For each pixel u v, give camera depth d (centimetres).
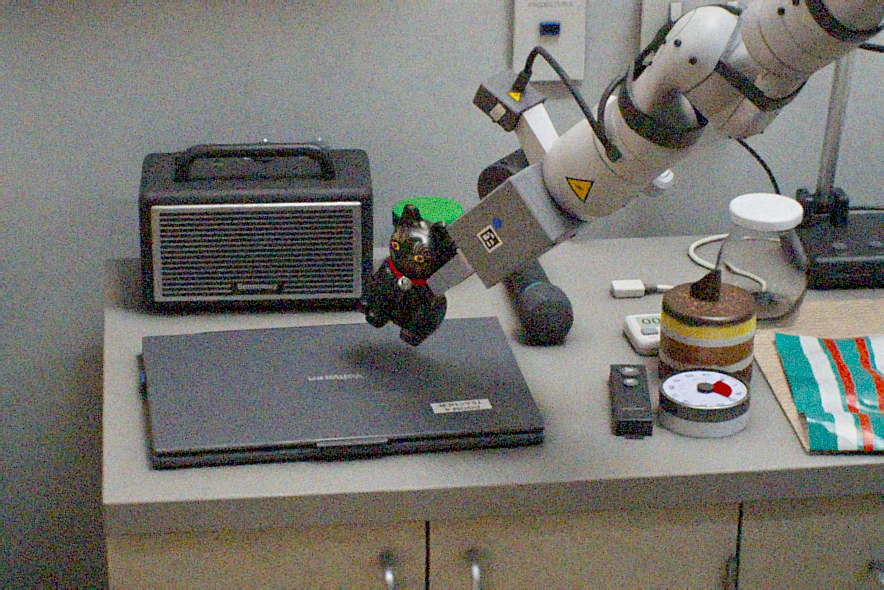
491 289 231.2
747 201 222.7
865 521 204.6
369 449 198.8
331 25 233.6
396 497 194.6
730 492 198.5
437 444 199.7
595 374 214.2
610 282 233.1
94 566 254.7
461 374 209.4
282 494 193.3
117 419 204.9
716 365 209.2
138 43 231.8
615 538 202.0
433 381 208.0
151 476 195.6
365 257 223.8
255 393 205.5
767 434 203.7
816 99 243.4
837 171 247.0
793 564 205.4
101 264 240.7
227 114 235.9
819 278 231.0
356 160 227.8
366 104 237.4
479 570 197.8
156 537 196.3
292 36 233.5
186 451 196.2
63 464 249.2
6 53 230.4
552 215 189.6
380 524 198.5
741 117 177.9
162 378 207.9
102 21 230.4
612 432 203.8
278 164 226.7
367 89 236.8
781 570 205.5
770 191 246.9
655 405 208.6
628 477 196.7
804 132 244.7
